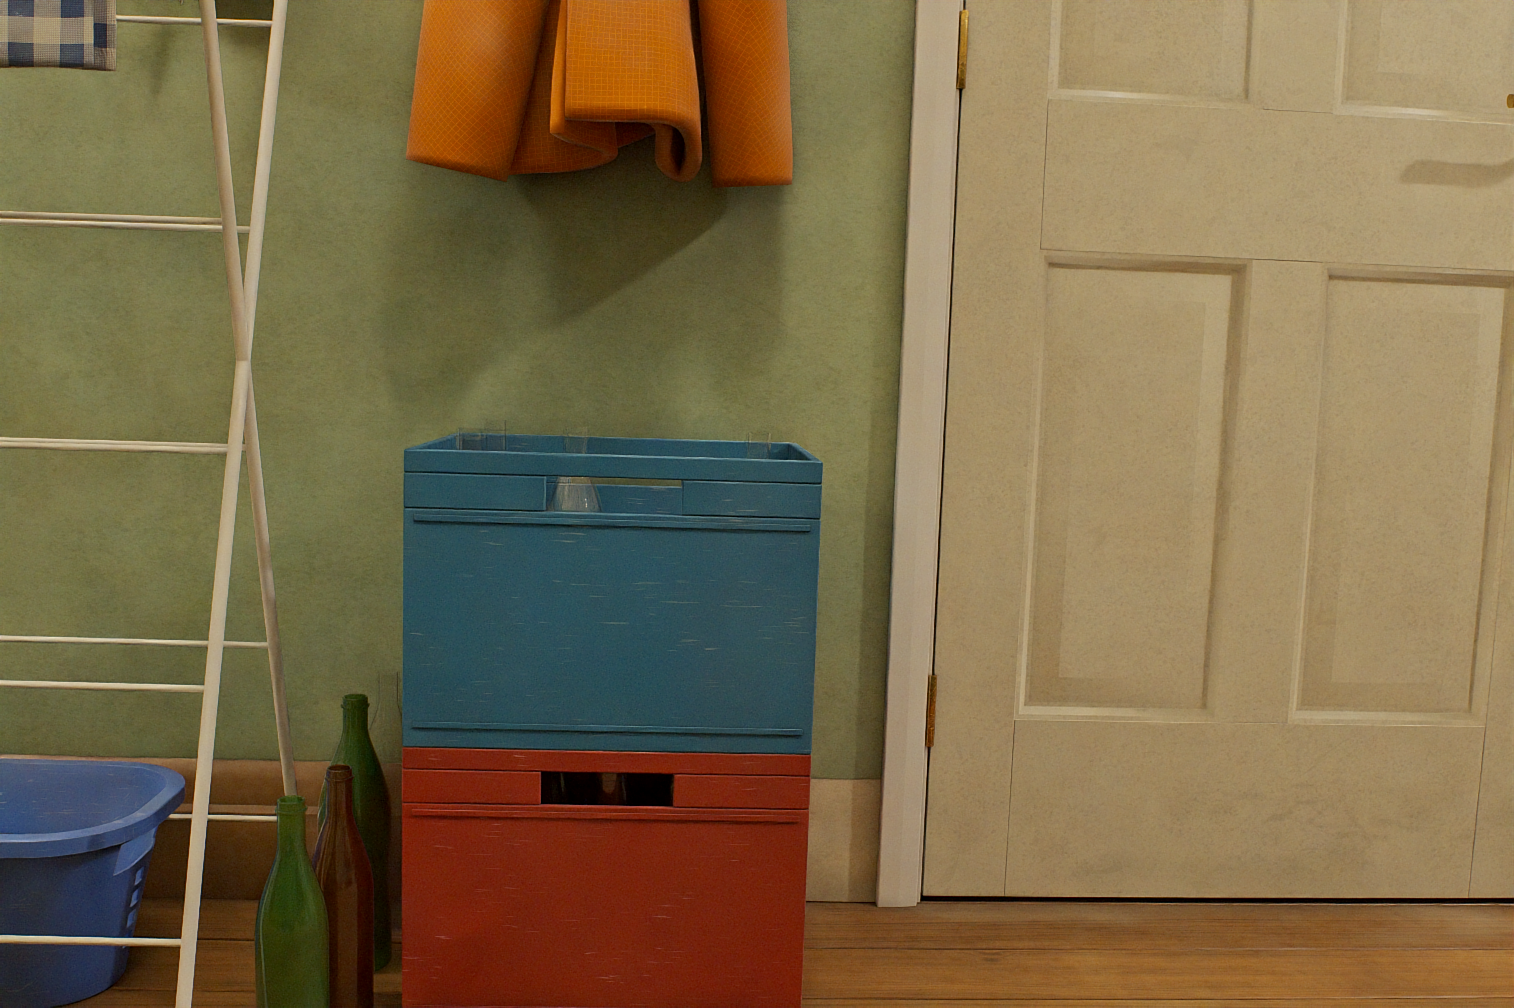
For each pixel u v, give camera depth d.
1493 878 1.755
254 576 1.626
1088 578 1.686
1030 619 1.696
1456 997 1.487
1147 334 1.658
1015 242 1.633
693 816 1.336
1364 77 1.642
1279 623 1.702
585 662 1.315
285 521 1.621
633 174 1.600
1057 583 1.687
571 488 1.590
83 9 1.125
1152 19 1.617
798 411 1.640
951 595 1.675
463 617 1.304
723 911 1.349
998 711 1.694
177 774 1.486
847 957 1.548
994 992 1.471
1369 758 1.728
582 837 1.333
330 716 1.649
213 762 1.641
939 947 1.582
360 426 1.614
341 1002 1.395
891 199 1.619
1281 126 1.636
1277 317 1.661
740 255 1.617
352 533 1.627
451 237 1.596
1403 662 1.721
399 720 1.654
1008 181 1.625
